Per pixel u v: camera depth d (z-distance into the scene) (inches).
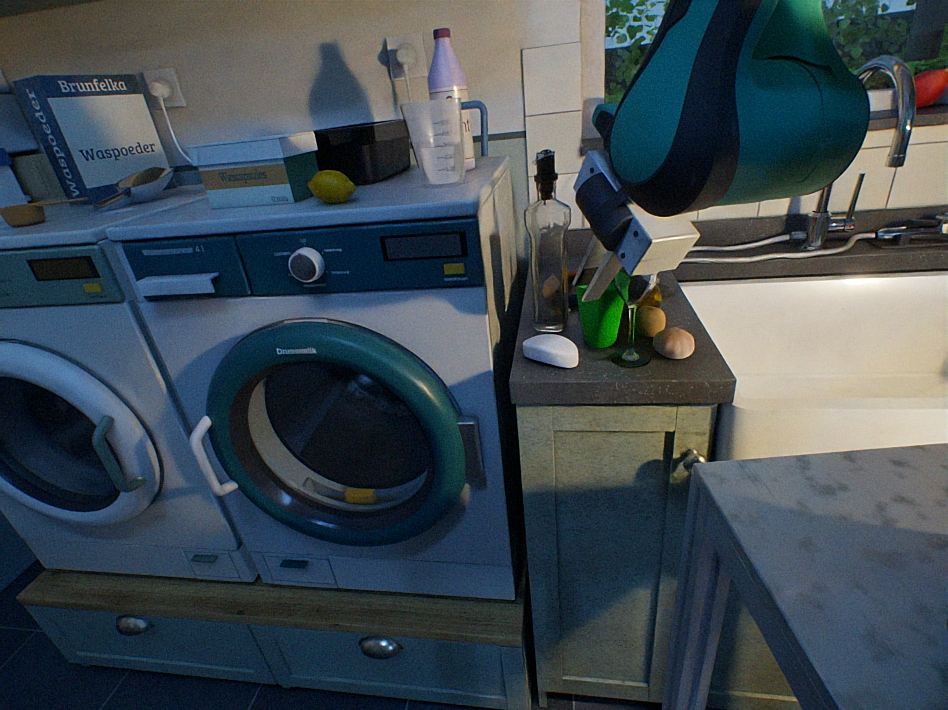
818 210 41.43
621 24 491.59
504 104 44.14
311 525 38.08
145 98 48.59
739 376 45.80
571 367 28.91
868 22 429.63
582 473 31.84
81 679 52.96
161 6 44.55
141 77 47.71
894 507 17.22
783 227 44.81
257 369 31.77
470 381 31.79
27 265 32.50
